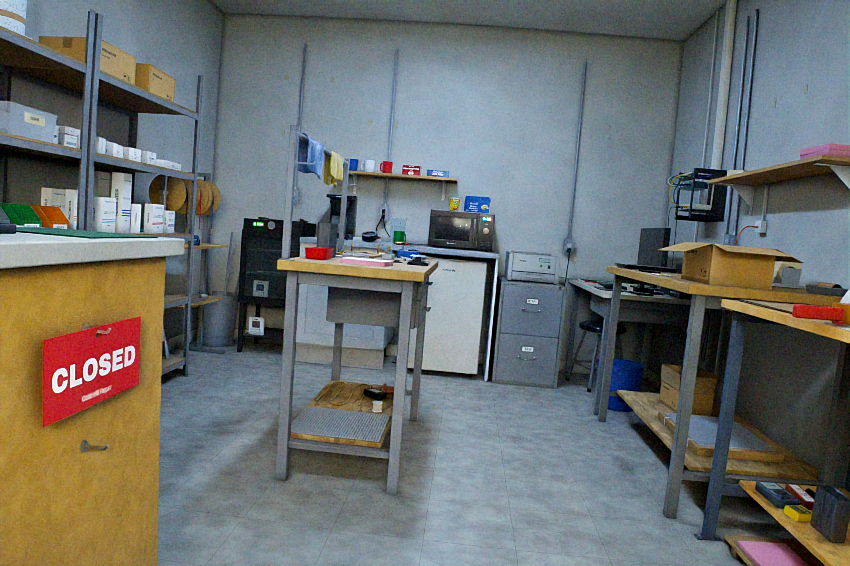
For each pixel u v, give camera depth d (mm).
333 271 2157
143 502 1182
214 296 4420
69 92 2906
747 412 2950
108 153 2809
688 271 2399
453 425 3121
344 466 2465
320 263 2160
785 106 2813
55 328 877
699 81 3999
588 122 4482
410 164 4609
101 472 1026
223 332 4496
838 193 2337
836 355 2264
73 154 2381
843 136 2326
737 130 3315
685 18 3941
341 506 2106
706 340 3401
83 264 933
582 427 3256
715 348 3301
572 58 4452
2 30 1931
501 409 3485
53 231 1046
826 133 2450
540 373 4082
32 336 828
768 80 3004
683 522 2174
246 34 4620
